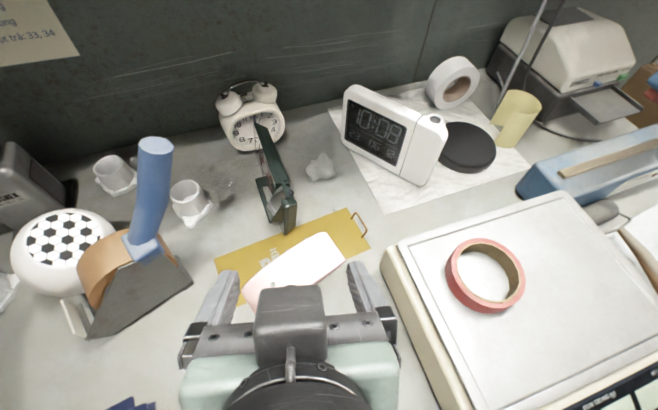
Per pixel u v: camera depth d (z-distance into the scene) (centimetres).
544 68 66.1
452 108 73.8
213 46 55.4
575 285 40.2
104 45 49.2
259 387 9.8
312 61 64.8
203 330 13.4
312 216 56.4
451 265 38.7
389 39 67.1
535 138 69.4
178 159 62.6
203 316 15.5
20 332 44.0
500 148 67.1
